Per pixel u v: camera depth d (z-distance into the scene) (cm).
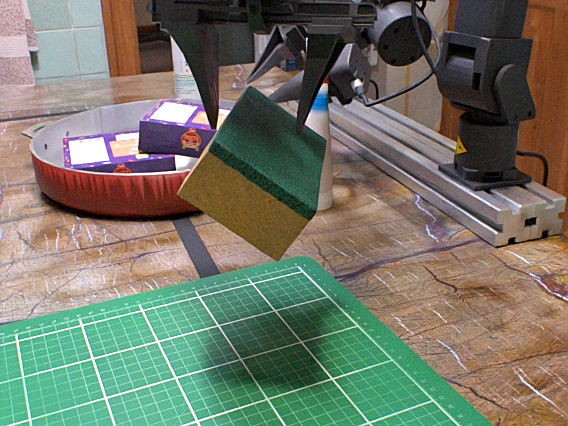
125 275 63.5
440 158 78.6
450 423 43.6
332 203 77.7
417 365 49.2
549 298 57.7
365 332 53.2
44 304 59.1
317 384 47.5
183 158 92.6
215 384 47.9
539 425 43.7
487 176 70.1
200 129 81.3
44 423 44.6
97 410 45.7
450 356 50.6
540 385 47.3
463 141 70.3
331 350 51.2
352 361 49.9
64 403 46.4
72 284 62.2
